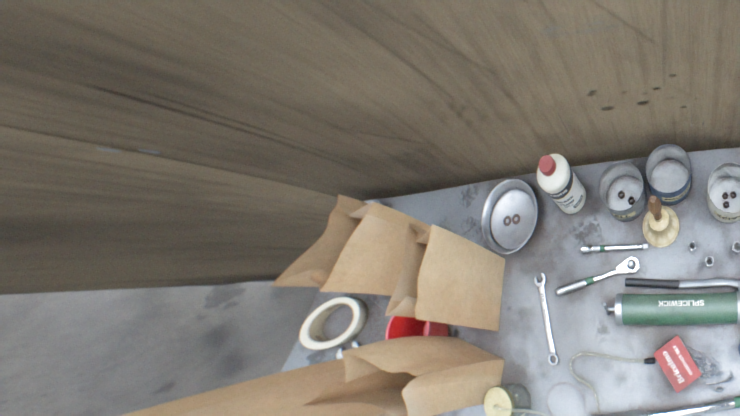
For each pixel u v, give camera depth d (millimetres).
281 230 1009
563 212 828
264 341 1538
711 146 893
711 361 750
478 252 678
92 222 892
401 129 613
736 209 829
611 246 796
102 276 1239
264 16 415
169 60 482
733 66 628
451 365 554
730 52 593
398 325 676
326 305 742
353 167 713
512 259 798
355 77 488
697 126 802
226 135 609
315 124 580
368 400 482
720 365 748
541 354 746
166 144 635
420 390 501
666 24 519
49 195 781
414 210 826
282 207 869
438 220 819
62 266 1128
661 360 711
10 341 1568
